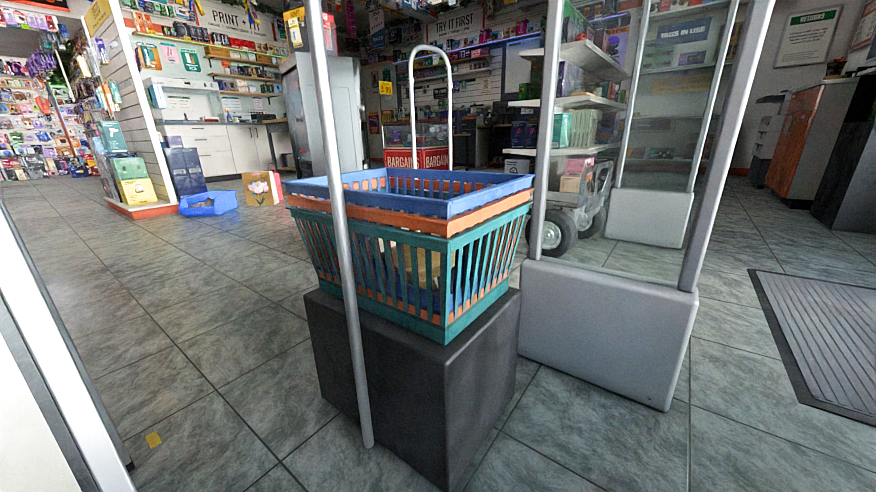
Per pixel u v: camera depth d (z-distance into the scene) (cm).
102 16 268.8
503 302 65.7
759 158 314.3
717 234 193.6
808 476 60.1
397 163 357.3
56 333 33.6
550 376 86.4
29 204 367.6
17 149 629.5
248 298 134.1
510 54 540.7
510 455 65.7
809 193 236.1
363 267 59.8
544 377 86.2
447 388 50.5
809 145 229.7
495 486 60.1
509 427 72.0
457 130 381.1
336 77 136.8
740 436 68.2
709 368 87.5
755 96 385.0
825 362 87.4
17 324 31.8
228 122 505.0
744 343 96.9
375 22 584.2
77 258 187.8
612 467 62.8
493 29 547.4
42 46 536.4
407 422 60.0
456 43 580.1
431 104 664.4
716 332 102.5
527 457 65.2
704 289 129.5
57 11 462.0
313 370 91.5
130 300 135.6
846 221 189.8
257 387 85.9
